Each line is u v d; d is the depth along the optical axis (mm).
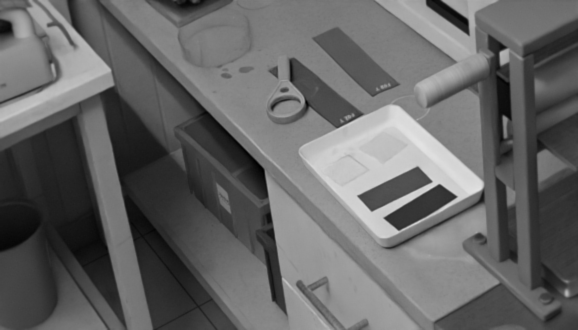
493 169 1689
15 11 2311
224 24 2330
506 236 1747
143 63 3248
